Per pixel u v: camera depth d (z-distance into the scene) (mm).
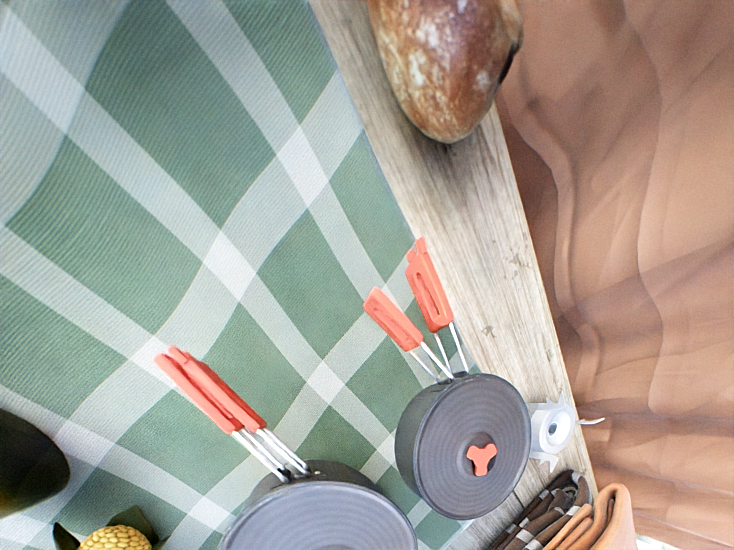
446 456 253
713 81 169
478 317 271
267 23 147
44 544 208
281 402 232
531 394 345
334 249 201
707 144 180
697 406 297
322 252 199
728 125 171
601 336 343
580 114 210
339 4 155
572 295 303
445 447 248
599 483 577
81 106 136
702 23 156
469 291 256
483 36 135
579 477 410
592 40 172
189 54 142
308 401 240
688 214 198
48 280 155
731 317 244
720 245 199
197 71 145
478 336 280
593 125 214
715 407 286
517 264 264
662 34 163
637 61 176
